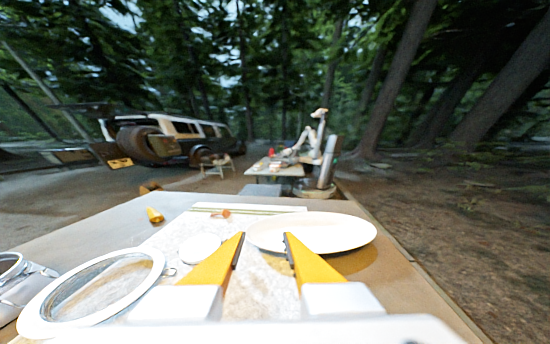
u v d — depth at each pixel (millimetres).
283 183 2606
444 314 181
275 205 463
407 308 187
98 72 6014
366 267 245
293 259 68
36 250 287
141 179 2917
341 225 342
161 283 218
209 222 371
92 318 163
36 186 2553
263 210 427
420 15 2941
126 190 2333
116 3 5838
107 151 1718
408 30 3134
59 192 2271
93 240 314
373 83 5934
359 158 4814
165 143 2036
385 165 3434
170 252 276
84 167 4086
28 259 266
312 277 53
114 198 2036
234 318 176
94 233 336
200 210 430
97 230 347
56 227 1396
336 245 283
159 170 3664
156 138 1913
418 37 3120
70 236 327
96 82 6031
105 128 2701
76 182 2758
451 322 173
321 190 1802
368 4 3105
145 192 2005
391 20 3795
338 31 5372
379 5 3127
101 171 3606
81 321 159
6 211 1703
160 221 381
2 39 3807
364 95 6271
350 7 3134
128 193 2210
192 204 474
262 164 1785
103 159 1680
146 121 3189
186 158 2922
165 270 239
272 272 234
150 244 297
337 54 4858
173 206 462
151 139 1916
